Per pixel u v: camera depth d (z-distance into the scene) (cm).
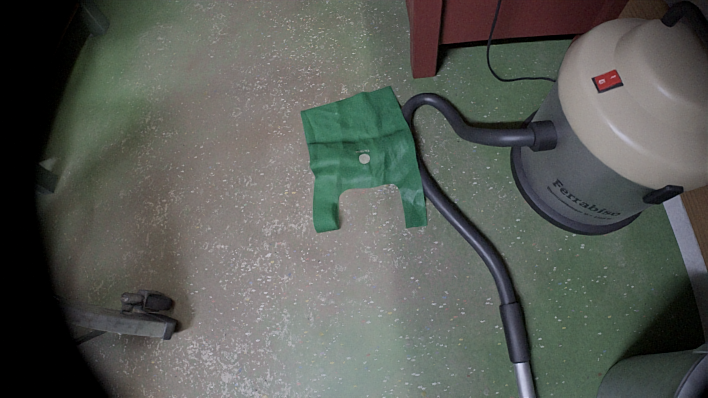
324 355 63.9
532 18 77.5
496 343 64.1
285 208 76.5
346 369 62.8
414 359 63.3
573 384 60.3
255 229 74.6
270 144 83.5
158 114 88.5
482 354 63.4
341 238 73.4
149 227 75.1
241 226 74.9
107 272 70.5
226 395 60.6
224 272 70.7
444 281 69.3
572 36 96.7
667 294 66.3
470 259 71.0
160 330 58.7
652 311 65.1
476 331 65.2
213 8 105.8
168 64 96.2
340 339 65.1
